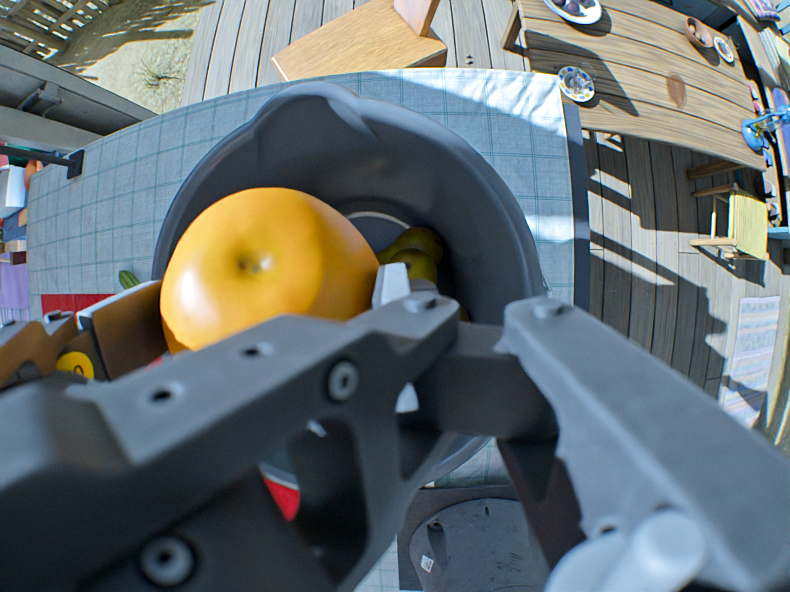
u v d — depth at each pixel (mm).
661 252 1241
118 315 71
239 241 75
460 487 477
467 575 350
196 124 491
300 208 84
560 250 477
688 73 736
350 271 85
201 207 279
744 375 1250
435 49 799
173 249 271
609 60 763
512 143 466
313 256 79
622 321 1282
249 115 484
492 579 331
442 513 469
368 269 93
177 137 495
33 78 448
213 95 1292
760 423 1267
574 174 467
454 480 521
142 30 1273
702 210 1203
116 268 526
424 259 371
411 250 379
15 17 642
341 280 81
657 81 754
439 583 363
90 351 60
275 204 82
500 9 1178
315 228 82
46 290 550
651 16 721
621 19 737
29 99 476
